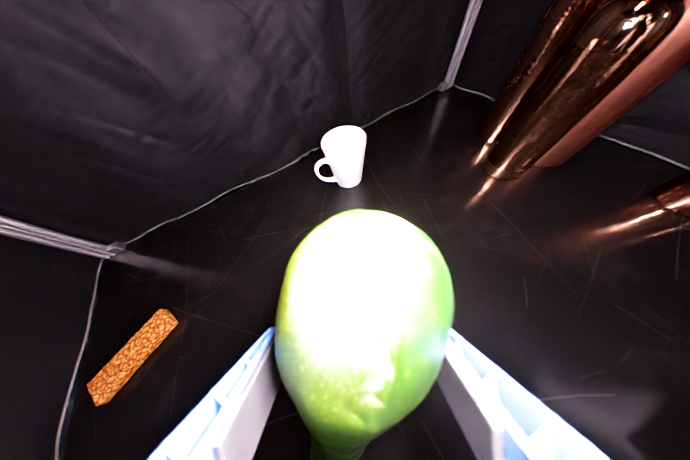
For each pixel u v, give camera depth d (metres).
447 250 0.287
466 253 0.281
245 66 0.294
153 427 0.231
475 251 0.280
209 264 0.343
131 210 0.367
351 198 0.374
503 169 0.324
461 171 0.366
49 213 0.305
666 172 0.300
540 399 0.194
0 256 0.274
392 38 0.381
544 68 0.278
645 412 0.180
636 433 0.174
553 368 0.204
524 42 0.376
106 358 0.284
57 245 0.327
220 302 0.301
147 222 0.400
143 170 0.326
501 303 0.241
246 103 0.327
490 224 0.299
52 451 0.229
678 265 0.236
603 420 0.181
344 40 0.342
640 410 0.181
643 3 0.163
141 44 0.235
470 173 0.359
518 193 0.321
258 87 0.322
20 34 0.193
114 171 0.307
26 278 0.285
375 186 0.381
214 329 0.280
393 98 0.489
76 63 0.225
